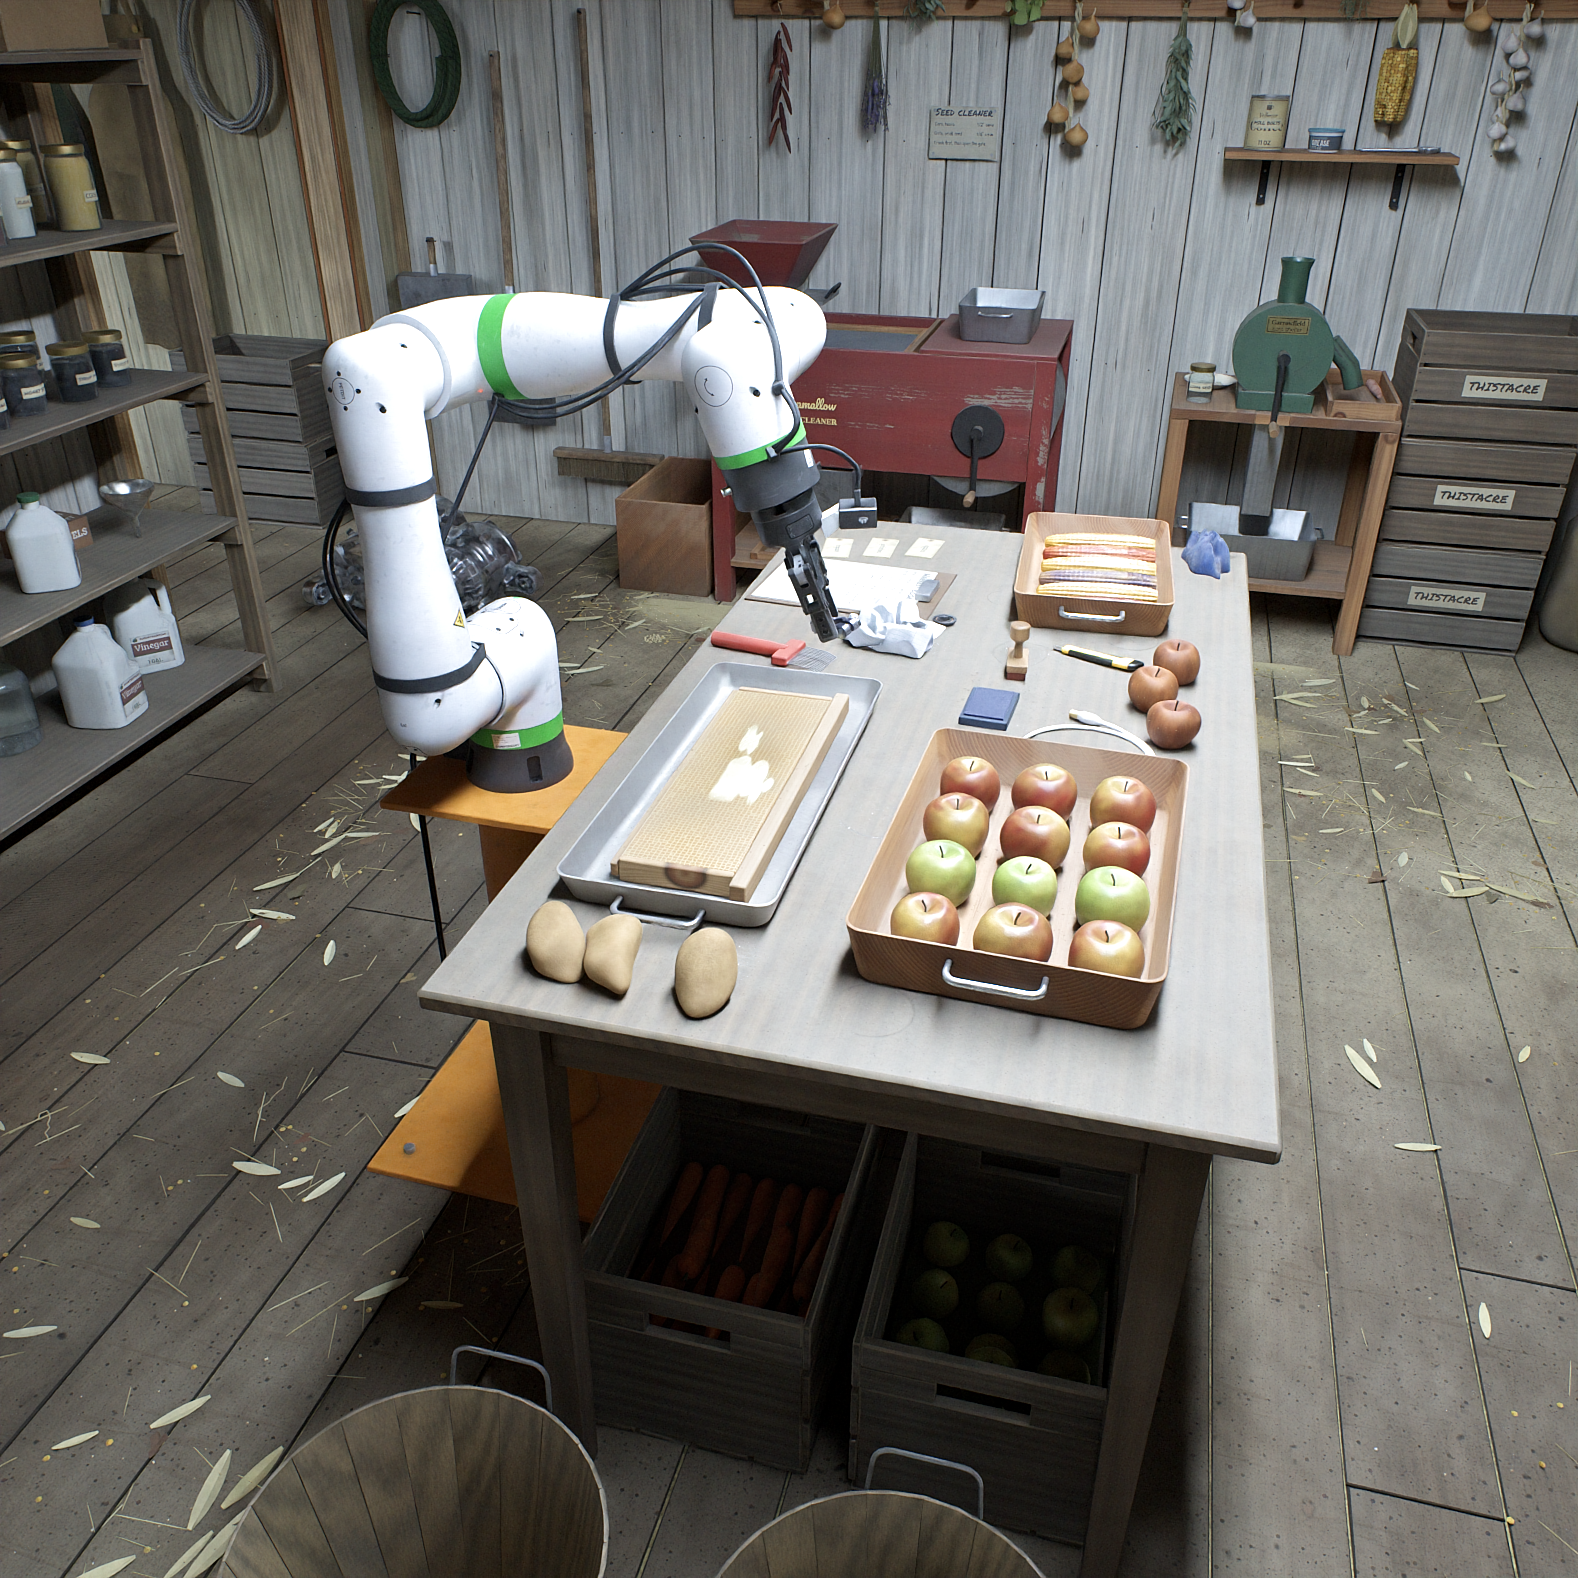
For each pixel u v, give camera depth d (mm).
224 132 4635
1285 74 3768
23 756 3147
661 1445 1768
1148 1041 1247
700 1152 2050
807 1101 1331
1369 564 3825
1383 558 3918
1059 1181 1886
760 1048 1236
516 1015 1286
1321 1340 1912
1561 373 3827
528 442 4895
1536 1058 2434
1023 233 4137
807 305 1521
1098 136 3960
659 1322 1792
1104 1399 1514
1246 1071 1212
